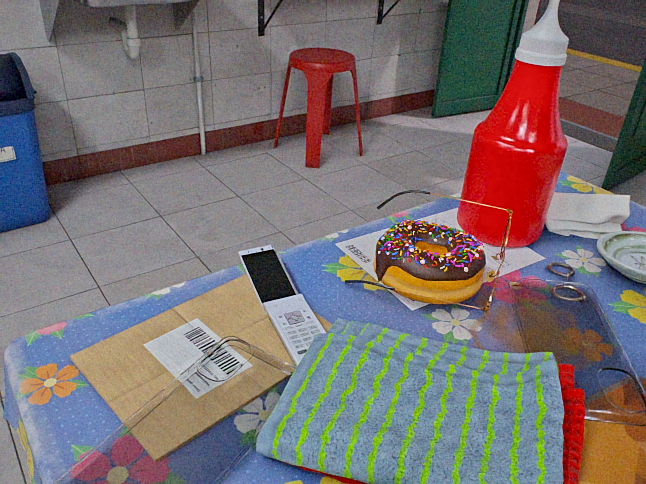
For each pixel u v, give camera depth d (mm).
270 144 2777
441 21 3134
